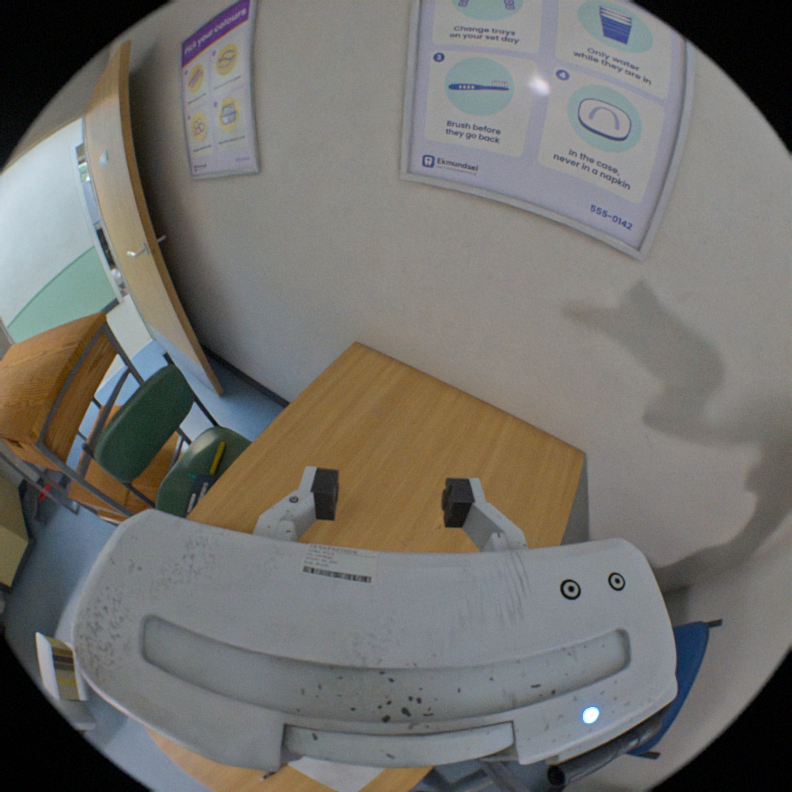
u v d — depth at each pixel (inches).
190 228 37.54
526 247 18.23
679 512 23.94
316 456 26.14
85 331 22.94
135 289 56.27
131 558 2.42
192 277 48.70
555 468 26.33
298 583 2.87
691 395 16.75
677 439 19.73
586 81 7.64
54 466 18.20
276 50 12.01
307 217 25.93
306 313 37.03
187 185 30.30
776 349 9.12
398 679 2.13
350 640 2.40
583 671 2.04
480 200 17.51
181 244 42.58
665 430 20.14
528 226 17.08
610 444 24.99
